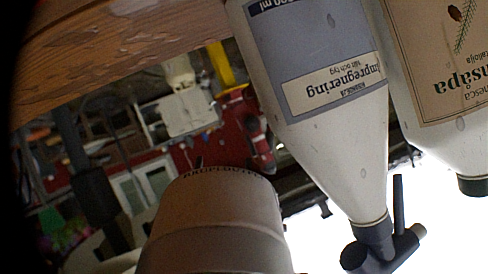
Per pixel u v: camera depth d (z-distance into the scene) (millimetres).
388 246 176
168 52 200
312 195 4129
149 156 4691
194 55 2874
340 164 153
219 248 90
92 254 767
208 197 126
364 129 155
